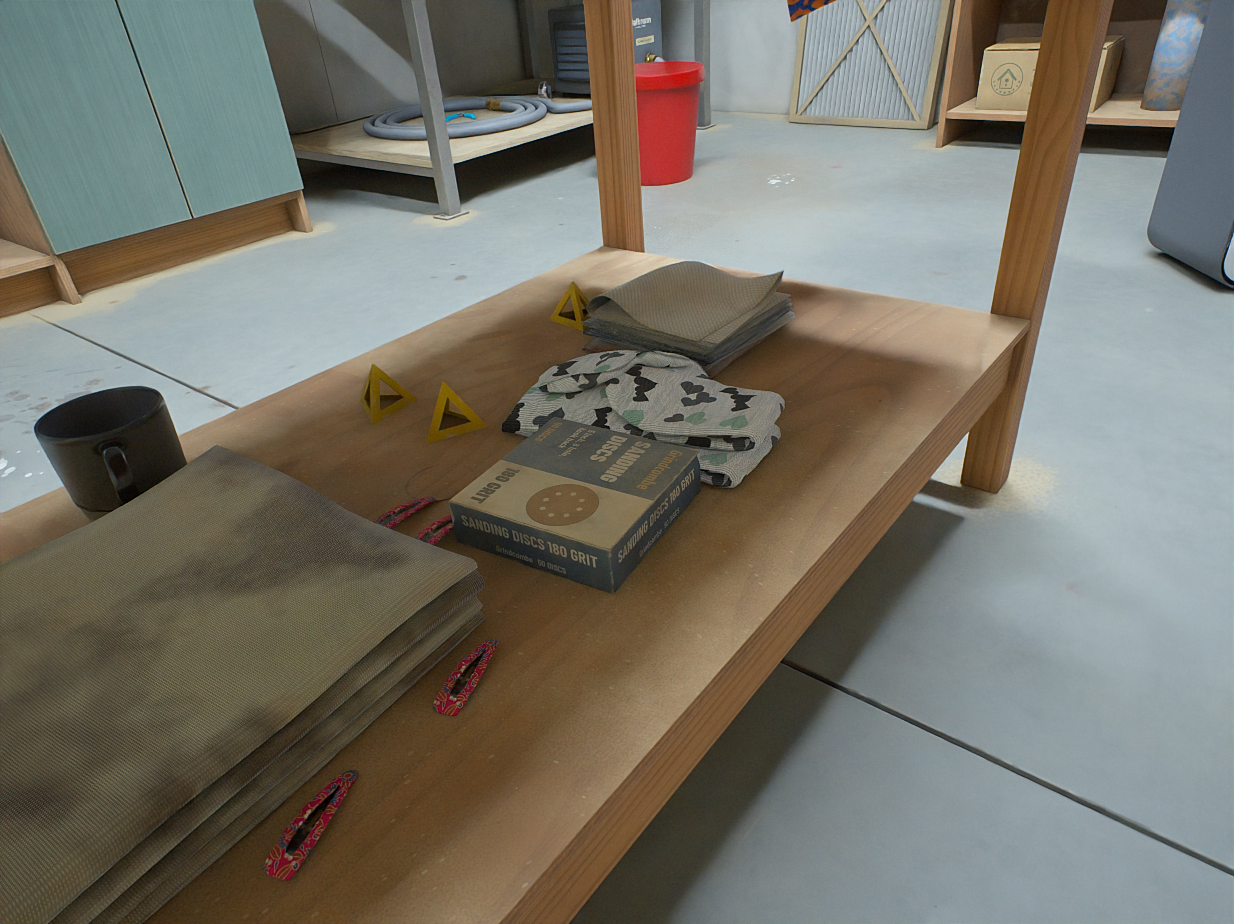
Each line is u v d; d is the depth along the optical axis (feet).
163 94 5.967
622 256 3.776
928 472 2.535
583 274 3.606
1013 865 1.998
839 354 2.753
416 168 7.274
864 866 2.017
